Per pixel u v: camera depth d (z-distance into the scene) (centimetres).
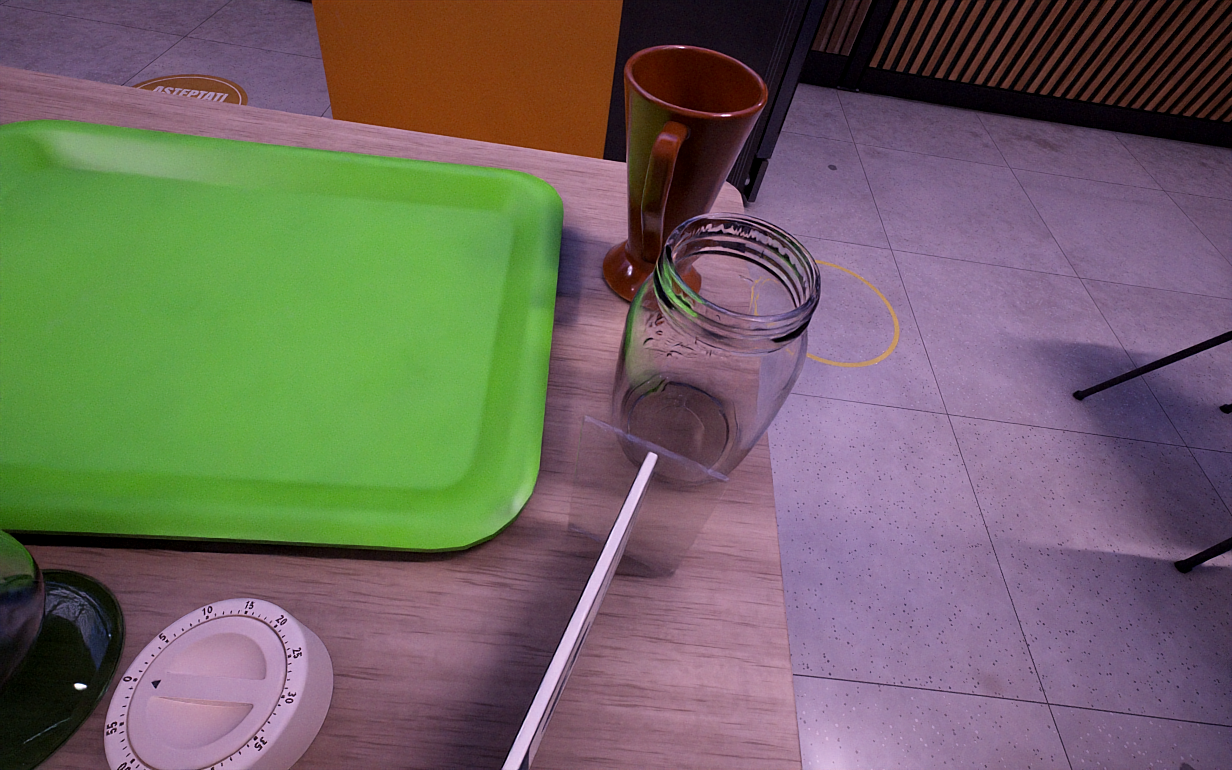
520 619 26.9
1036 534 118.3
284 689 21.0
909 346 147.6
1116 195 208.5
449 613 26.7
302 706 21.3
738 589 29.1
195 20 204.6
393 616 26.3
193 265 37.2
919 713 94.9
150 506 25.9
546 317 35.8
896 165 202.8
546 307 36.3
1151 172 222.5
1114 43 215.3
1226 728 99.7
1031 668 101.6
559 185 47.9
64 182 40.4
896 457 125.9
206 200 41.1
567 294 40.3
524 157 49.8
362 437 31.2
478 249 41.4
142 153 41.7
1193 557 115.3
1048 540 117.8
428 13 72.3
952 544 114.6
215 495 26.8
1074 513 122.6
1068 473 128.9
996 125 231.8
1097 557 116.8
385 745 23.4
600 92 74.1
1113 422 140.1
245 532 25.8
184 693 20.5
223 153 42.1
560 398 34.9
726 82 33.7
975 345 150.9
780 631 28.0
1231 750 97.6
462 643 26.0
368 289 37.8
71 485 26.6
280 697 20.9
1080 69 224.3
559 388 35.3
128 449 29.2
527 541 29.3
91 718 22.8
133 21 198.7
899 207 186.5
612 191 48.3
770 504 32.2
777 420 128.1
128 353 32.6
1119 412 142.4
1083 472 129.6
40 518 25.1
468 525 27.2
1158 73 223.4
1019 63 222.7
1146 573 116.0
